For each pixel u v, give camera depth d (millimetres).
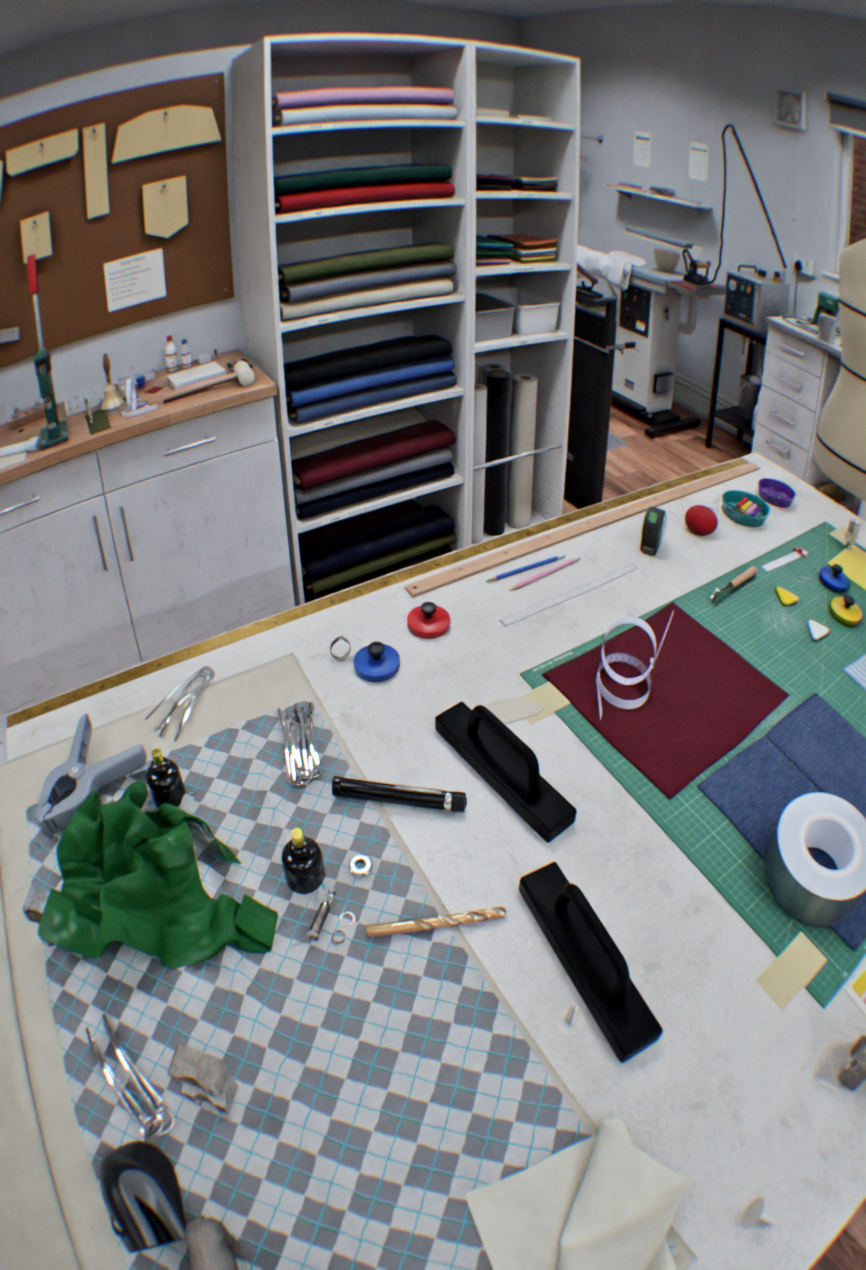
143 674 991
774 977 599
